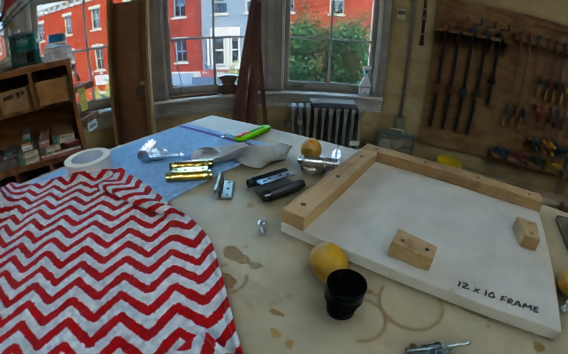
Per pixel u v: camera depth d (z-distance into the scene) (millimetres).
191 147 742
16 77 1174
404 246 353
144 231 424
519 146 2053
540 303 266
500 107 2029
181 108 2309
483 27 1849
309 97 2565
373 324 293
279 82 2521
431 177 581
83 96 1335
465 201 494
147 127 2046
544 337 238
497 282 310
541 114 1774
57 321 259
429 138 2455
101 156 596
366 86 2465
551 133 1856
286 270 372
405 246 353
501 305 276
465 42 1935
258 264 380
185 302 311
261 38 2353
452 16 1939
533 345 233
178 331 275
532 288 290
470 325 276
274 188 518
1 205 421
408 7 2096
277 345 272
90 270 339
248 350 265
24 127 1299
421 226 427
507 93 1954
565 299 279
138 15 1816
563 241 393
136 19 1820
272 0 2187
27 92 1041
